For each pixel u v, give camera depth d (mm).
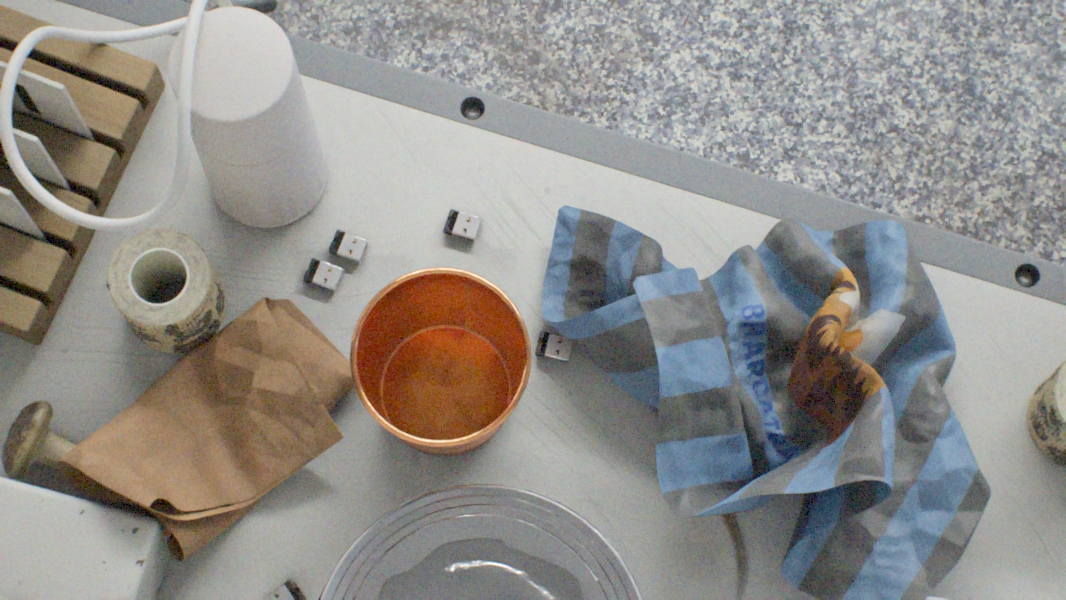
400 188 986
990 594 933
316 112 997
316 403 932
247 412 940
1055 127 1706
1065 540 940
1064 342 967
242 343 943
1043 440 941
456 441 850
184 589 931
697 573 934
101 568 883
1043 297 972
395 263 975
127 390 957
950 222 1682
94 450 898
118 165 974
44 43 976
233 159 889
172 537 909
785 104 1711
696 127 1704
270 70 851
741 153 1698
